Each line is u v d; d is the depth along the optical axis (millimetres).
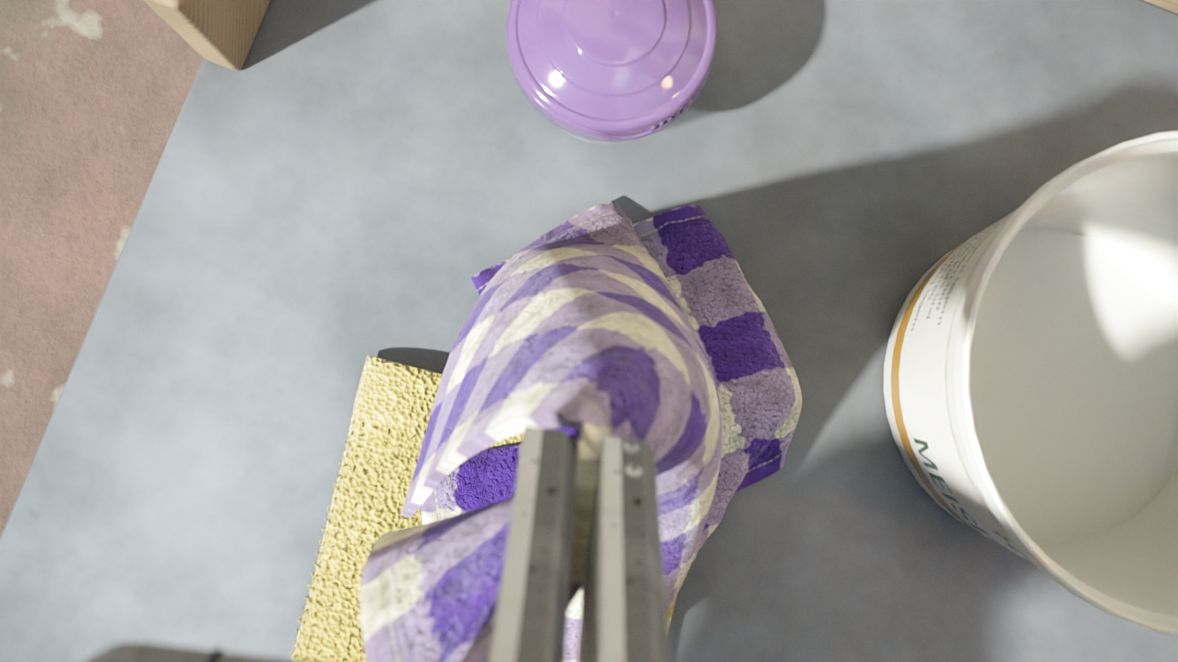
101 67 543
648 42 336
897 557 400
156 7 344
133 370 395
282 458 395
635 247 383
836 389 404
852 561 400
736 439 372
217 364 396
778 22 413
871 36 414
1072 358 405
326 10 407
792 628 397
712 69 411
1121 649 401
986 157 412
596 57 335
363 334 399
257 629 390
